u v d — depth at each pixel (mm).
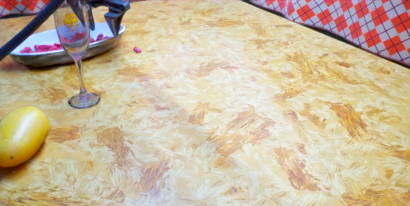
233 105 668
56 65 779
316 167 526
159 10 1159
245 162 530
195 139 574
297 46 935
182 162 525
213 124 612
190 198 464
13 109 628
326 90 733
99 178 489
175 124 608
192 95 694
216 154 543
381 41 888
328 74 798
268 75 782
